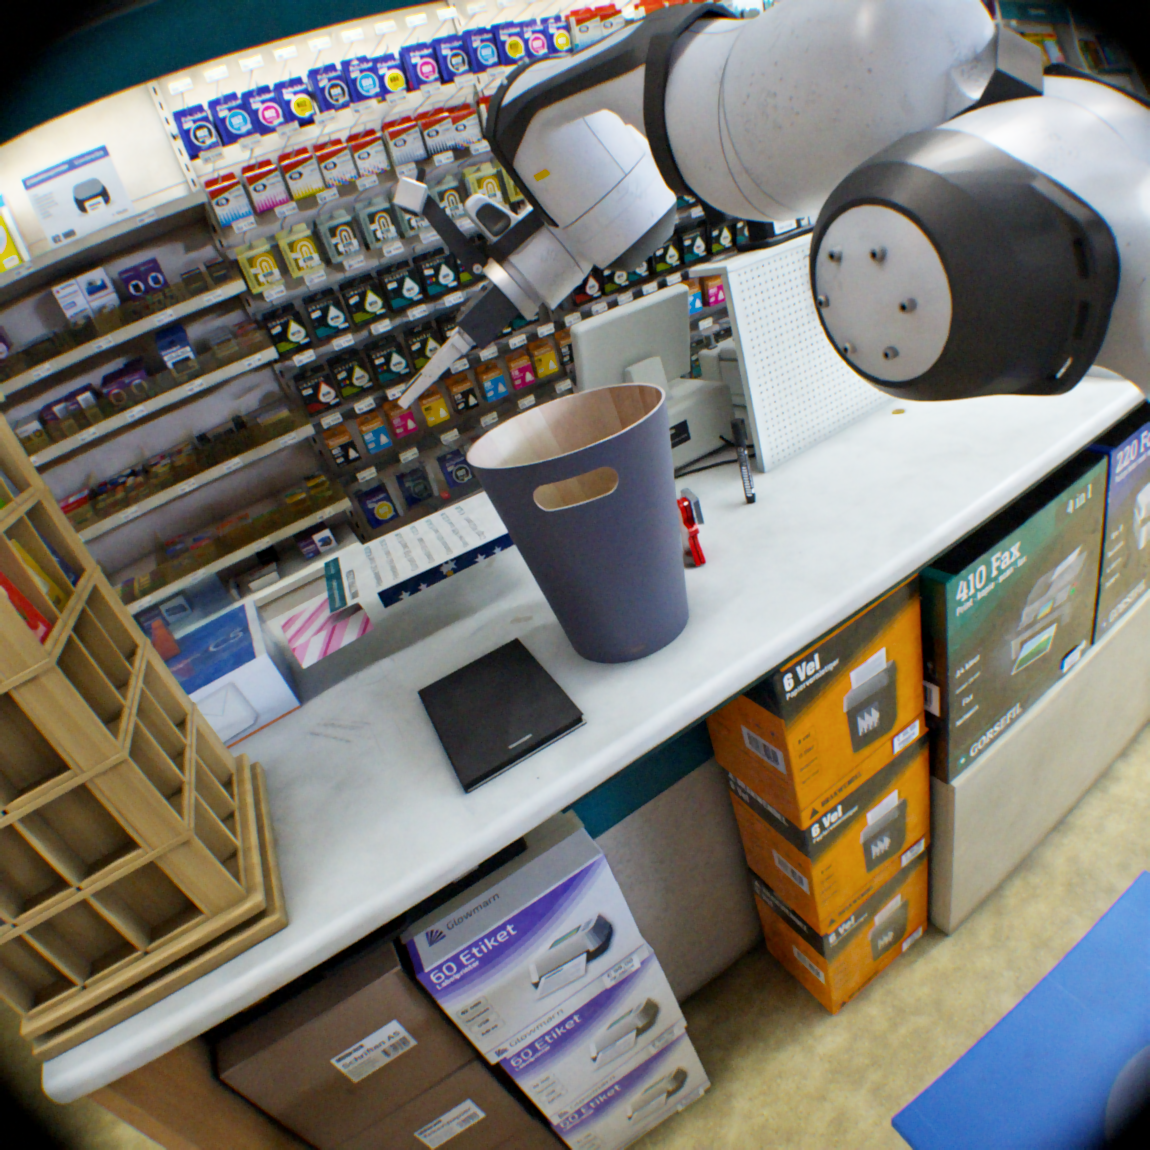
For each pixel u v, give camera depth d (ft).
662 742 2.370
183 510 7.301
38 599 1.626
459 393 7.644
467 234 7.682
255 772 2.629
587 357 3.813
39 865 1.709
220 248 6.609
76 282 5.797
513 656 2.808
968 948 4.301
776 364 3.520
